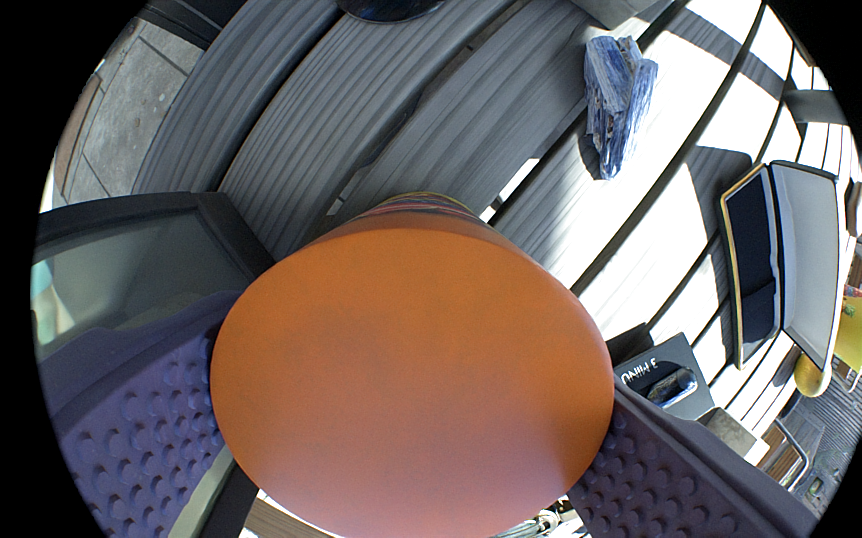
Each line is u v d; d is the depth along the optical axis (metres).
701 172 0.157
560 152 0.148
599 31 0.125
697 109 0.143
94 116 0.507
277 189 0.138
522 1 0.669
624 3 0.097
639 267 0.174
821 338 0.137
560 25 0.123
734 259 0.166
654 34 0.133
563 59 0.131
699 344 0.202
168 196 0.089
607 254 0.175
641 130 0.125
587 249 0.166
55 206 0.553
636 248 0.169
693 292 0.185
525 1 0.669
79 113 0.438
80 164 0.559
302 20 0.109
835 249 0.101
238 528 0.050
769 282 0.186
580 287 0.179
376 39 0.119
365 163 0.708
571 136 0.146
